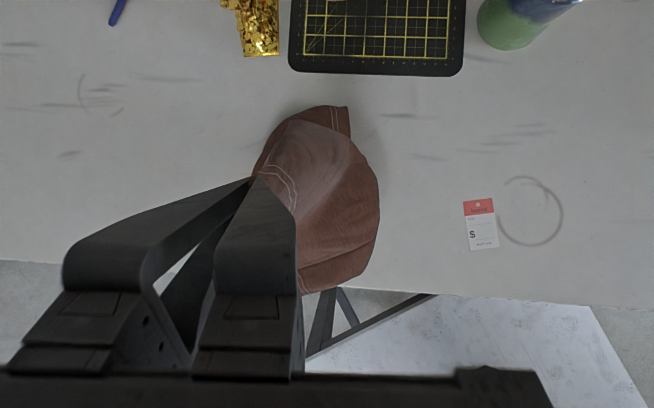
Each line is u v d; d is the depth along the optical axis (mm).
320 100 395
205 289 106
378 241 384
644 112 365
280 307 69
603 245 364
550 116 373
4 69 430
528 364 509
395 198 384
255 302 70
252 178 137
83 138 418
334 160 278
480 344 516
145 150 411
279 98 399
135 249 73
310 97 396
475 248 375
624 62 368
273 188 154
